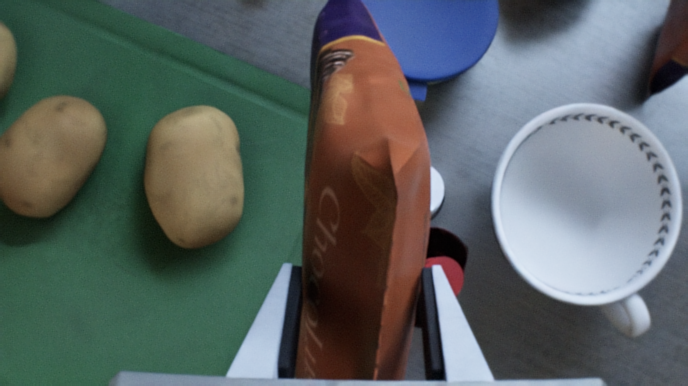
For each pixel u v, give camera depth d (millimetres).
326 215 138
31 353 507
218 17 543
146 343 505
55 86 527
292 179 513
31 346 508
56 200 487
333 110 157
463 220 520
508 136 525
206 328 504
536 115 526
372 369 123
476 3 476
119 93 525
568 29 531
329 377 143
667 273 509
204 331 504
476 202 521
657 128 521
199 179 462
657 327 506
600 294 436
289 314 134
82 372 505
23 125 474
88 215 516
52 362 506
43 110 475
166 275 509
